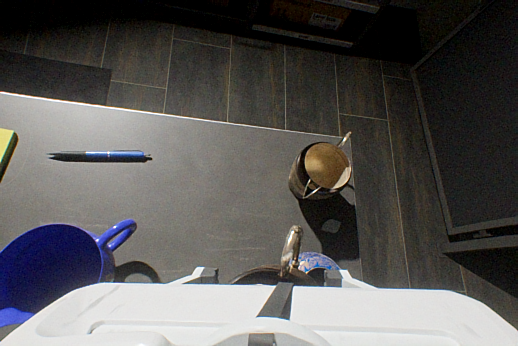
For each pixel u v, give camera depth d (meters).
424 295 0.157
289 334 0.106
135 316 0.140
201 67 1.659
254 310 0.144
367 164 1.710
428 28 1.945
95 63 1.531
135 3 1.640
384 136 1.794
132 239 0.467
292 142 0.579
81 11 1.599
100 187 0.479
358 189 1.650
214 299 0.154
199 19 1.728
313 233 0.534
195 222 0.495
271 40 1.819
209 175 0.523
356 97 1.834
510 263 1.720
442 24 1.843
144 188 0.493
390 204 1.666
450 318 0.138
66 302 0.146
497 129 1.340
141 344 0.103
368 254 1.551
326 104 1.771
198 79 1.633
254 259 0.498
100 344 0.105
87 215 0.463
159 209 0.489
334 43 1.818
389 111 1.857
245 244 0.502
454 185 1.528
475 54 1.450
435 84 1.655
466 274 1.641
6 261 0.332
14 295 0.359
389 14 2.101
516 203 1.266
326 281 0.207
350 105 1.806
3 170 0.457
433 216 1.704
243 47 1.760
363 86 1.871
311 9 1.673
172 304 0.150
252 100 1.669
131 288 0.166
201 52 1.687
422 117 1.723
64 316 0.136
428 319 0.136
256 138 0.564
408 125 1.857
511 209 1.282
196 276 0.203
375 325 0.132
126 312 0.143
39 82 1.439
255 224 0.516
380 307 0.146
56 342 0.109
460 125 1.504
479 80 1.424
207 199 0.510
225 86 1.658
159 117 0.535
